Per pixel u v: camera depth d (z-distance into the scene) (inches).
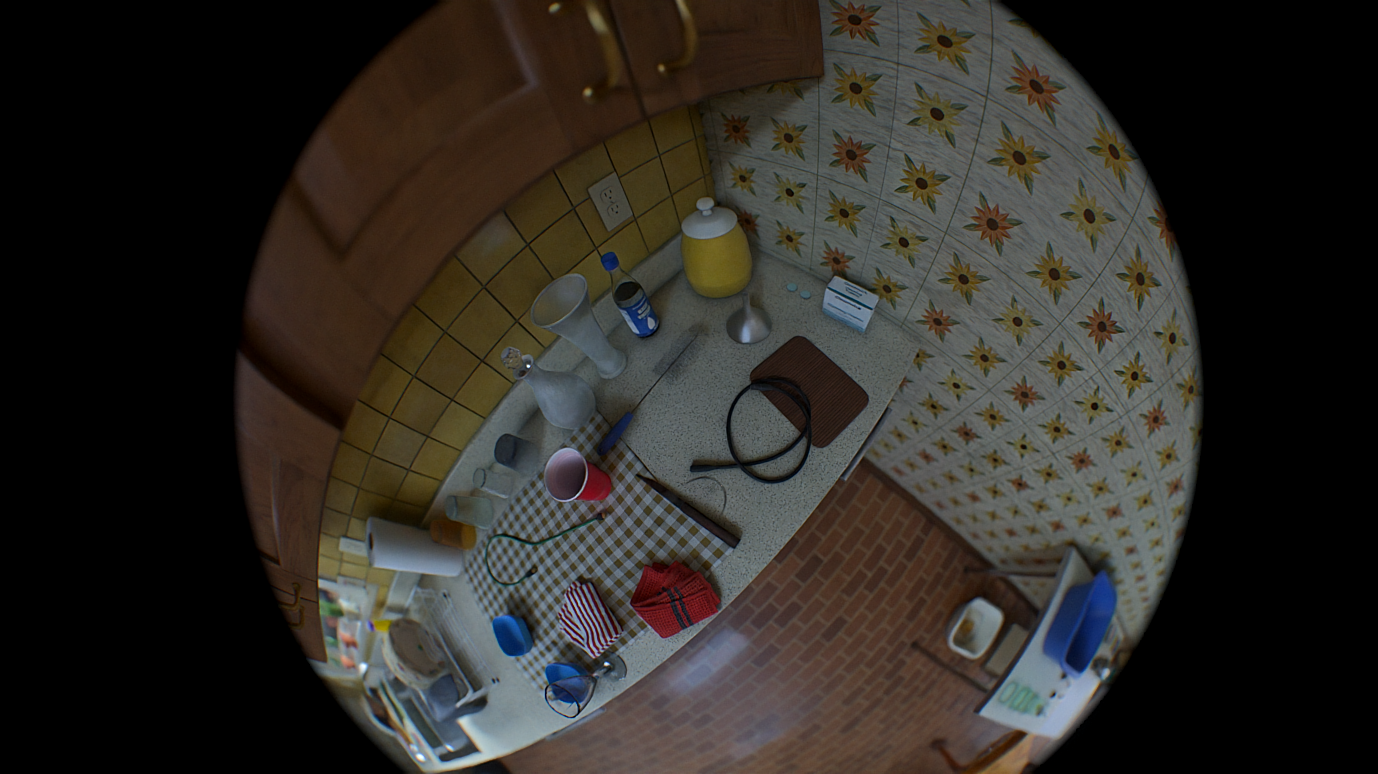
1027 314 12.62
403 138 2.23
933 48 4.42
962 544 41.79
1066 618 9.90
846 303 22.94
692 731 35.41
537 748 30.42
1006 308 13.97
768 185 22.36
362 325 4.08
